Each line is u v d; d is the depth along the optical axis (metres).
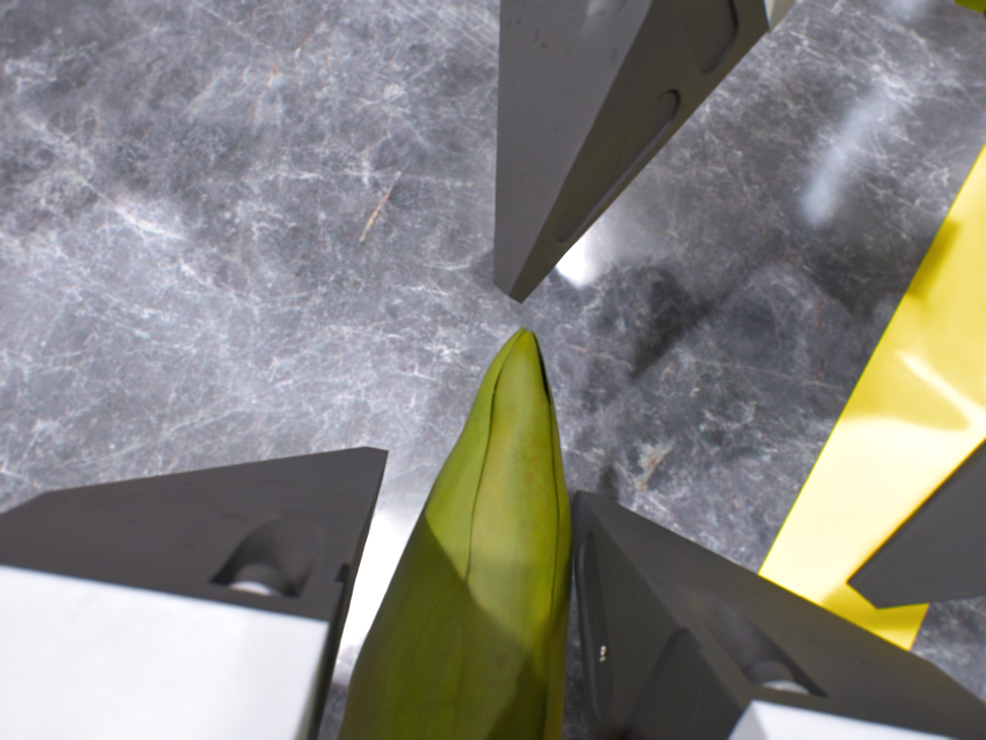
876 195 0.191
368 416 0.175
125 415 0.178
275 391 0.179
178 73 0.220
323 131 0.208
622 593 0.086
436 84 0.213
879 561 0.077
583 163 0.100
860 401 0.170
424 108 0.210
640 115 0.102
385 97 0.212
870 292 0.180
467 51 0.217
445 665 0.092
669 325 0.180
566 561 0.103
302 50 0.221
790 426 0.169
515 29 0.103
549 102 0.100
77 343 0.187
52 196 0.205
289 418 0.176
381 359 0.180
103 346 0.186
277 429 0.175
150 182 0.205
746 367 0.175
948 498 0.072
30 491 0.172
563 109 0.099
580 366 0.177
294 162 0.205
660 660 0.072
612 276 0.186
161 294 0.191
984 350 0.173
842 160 0.195
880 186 0.192
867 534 0.158
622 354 0.178
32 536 0.057
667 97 0.105
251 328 0.186
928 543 0.073
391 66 0.216
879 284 0.181
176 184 0.204
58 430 0.178
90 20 0.230
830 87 0.205
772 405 0.171
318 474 0.092
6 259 0.197
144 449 0.175
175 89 0.217
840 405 0.170
